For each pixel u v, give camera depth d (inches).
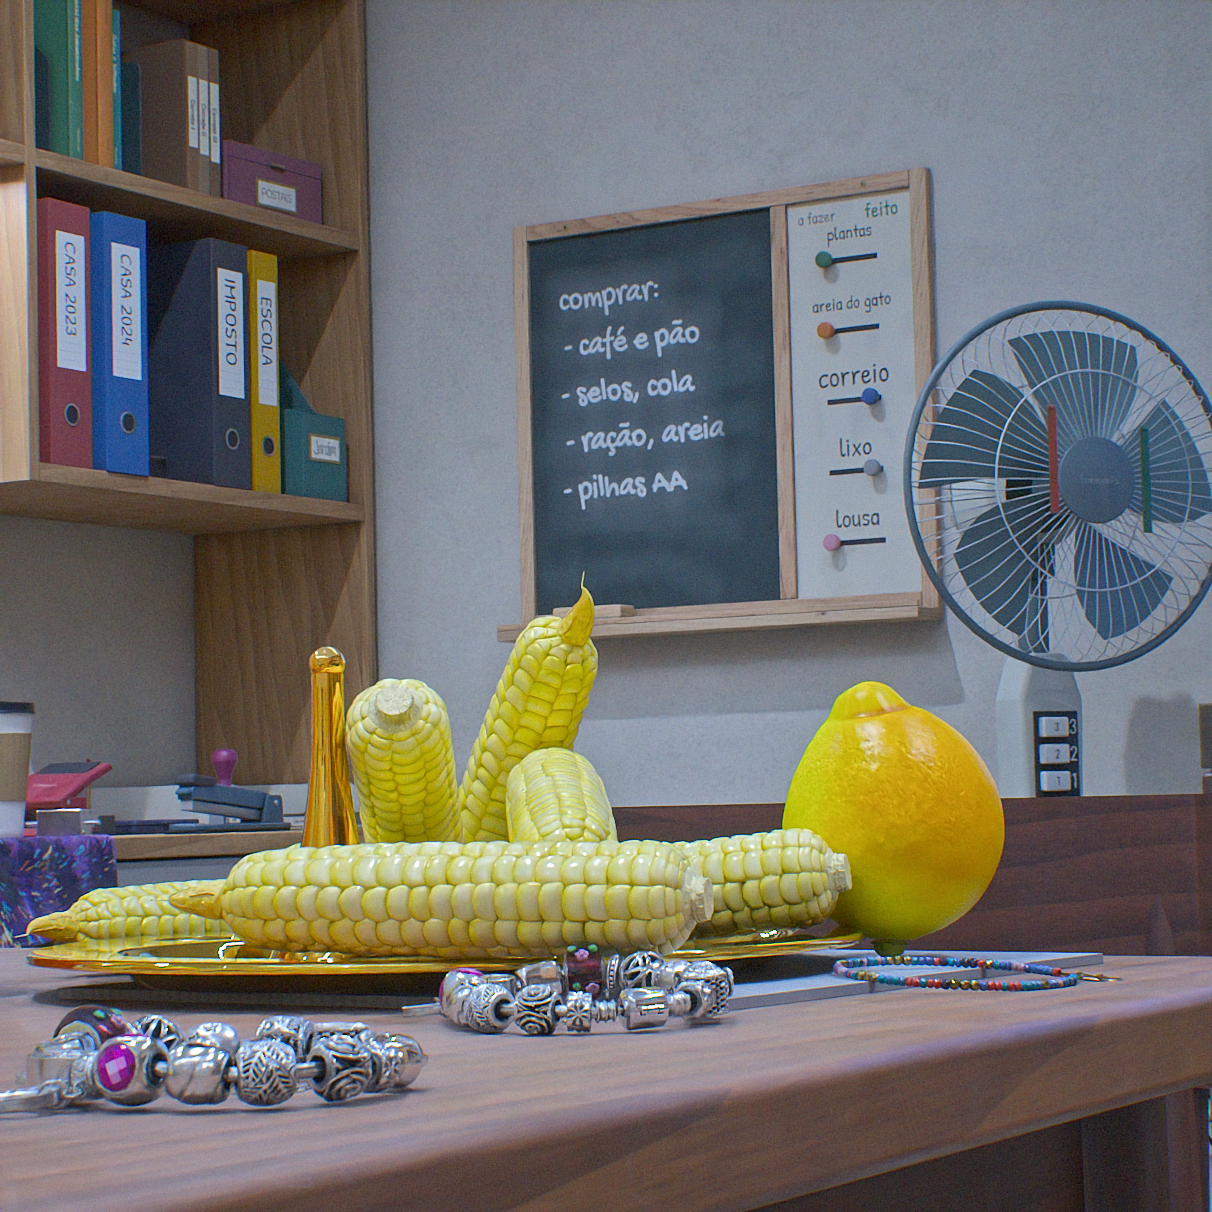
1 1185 16.31
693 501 144.30
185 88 144.61
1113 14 134.27
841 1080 22.88
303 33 156.93
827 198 140.93
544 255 149.62
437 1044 25.29
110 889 37.85
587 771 33.97
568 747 35.80
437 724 32.65
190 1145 18.04
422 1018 28.47
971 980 32.39
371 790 33.21
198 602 158.85
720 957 30.38
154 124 145.49
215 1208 16.18
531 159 150.72
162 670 156.50
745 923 33.53
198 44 145.67
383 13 156.15
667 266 145.74
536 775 33.42
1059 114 135.42
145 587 155.67
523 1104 20.02
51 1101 20.08
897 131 139.76
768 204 142.54
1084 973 31.76
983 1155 30.81
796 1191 22.19
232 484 143.73
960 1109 24.74
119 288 137.08
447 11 153.95
